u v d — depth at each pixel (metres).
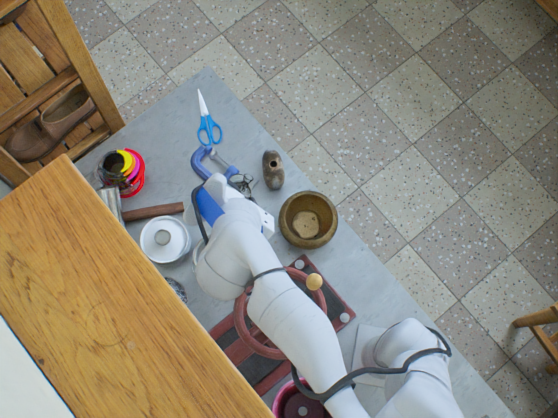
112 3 2.544
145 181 1.550
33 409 0.650
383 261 2.333
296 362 0.818
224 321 1.459
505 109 2.481
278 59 2.505
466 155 2.434
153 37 2.514
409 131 2.450
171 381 0.768
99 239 0.805
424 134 2.451
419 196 2.393
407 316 1.492
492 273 2.333
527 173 2.424
